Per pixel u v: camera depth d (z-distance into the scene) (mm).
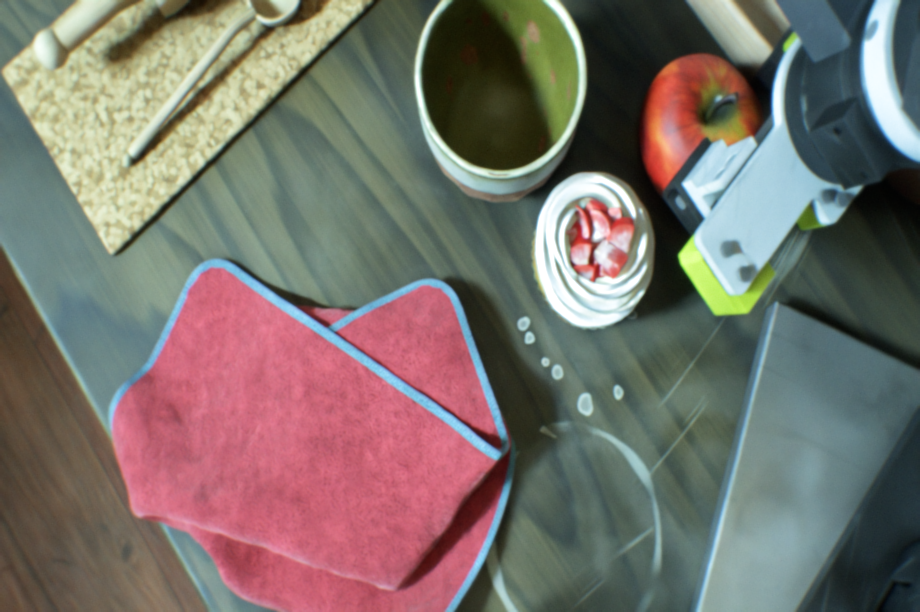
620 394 438
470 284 449
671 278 449
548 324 445
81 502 1316
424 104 389
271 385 425
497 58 448
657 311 446
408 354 423
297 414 419
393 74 472
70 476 1324
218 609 420
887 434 418
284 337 433
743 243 324
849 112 285
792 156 331
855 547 399
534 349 443
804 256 451
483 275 450
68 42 438
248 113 463
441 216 457
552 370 440
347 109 469
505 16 425
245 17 456
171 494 403
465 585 409
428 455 408
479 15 422
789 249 451
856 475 414
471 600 419
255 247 454
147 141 454
